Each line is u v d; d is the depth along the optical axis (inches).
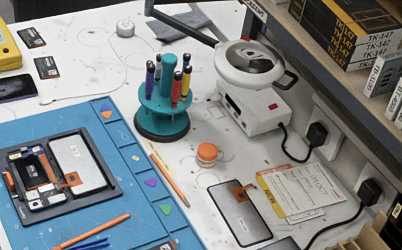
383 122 33.36
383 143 33.24
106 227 42.16
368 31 34.98
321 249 43.41
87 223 42.48
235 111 51.42
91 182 44.39
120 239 41.86
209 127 51.01
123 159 47.02
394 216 40.00
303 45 37.67
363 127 46.43
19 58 52.62
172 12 62.52
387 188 42.61
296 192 46.84
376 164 43.05
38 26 58.16
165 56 46.08
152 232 42.59
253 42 46.27
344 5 36.70
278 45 53.43
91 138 47.96
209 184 46.52
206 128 50.88
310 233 44.31
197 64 56.87
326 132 46.60
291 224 44.62
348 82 35.55
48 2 92.44
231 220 44.20
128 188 45.15
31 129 48.27
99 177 44.82
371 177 43.78
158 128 49.13
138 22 60.56
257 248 42.82
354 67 36.21
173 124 49.66
